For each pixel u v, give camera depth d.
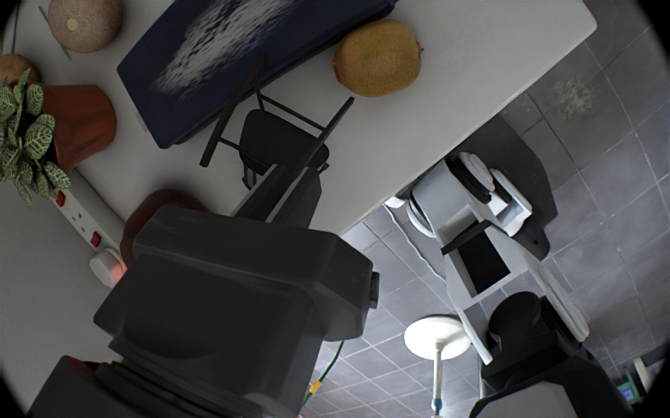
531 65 0.169
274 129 0.203
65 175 0.221
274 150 0.201
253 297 0.097
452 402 1.903
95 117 0.258
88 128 0.251
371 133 0.224
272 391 0.078
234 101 0.162
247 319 0.091
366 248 1.478
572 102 0.919
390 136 0.221
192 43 0.183
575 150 0.990
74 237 0.419
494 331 0.432
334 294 0.099
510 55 0.171
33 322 0.307
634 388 1.202
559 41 0.156
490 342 0.447
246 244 0.111
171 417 0.068
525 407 0.248
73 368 0.063
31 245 0.357
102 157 0.324
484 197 0.572
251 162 0.199
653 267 1.058
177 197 0.281
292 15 0.159
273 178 0.167
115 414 0.055
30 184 0.216
